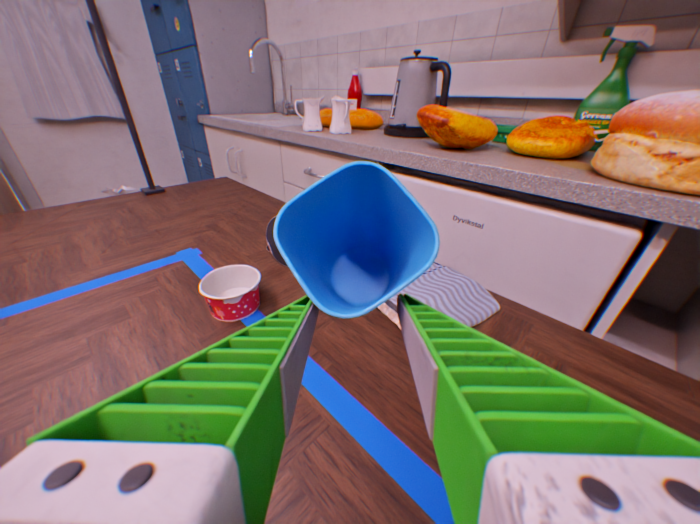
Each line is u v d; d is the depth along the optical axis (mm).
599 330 552
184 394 66
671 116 395
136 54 1863
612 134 487
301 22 1455
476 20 909
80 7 1571
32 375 337
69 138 1795
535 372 70
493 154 671
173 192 953
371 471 258
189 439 58
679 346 680
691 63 619
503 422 54
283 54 1625
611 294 573
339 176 135
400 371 352
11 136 1630
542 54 822
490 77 897
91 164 1913
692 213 391
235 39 1561
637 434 53
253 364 75
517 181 533
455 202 652
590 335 413
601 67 717
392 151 713
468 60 964
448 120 622
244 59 1629
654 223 519
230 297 392
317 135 912
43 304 447
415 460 266
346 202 159
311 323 122
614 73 674
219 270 454
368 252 220
